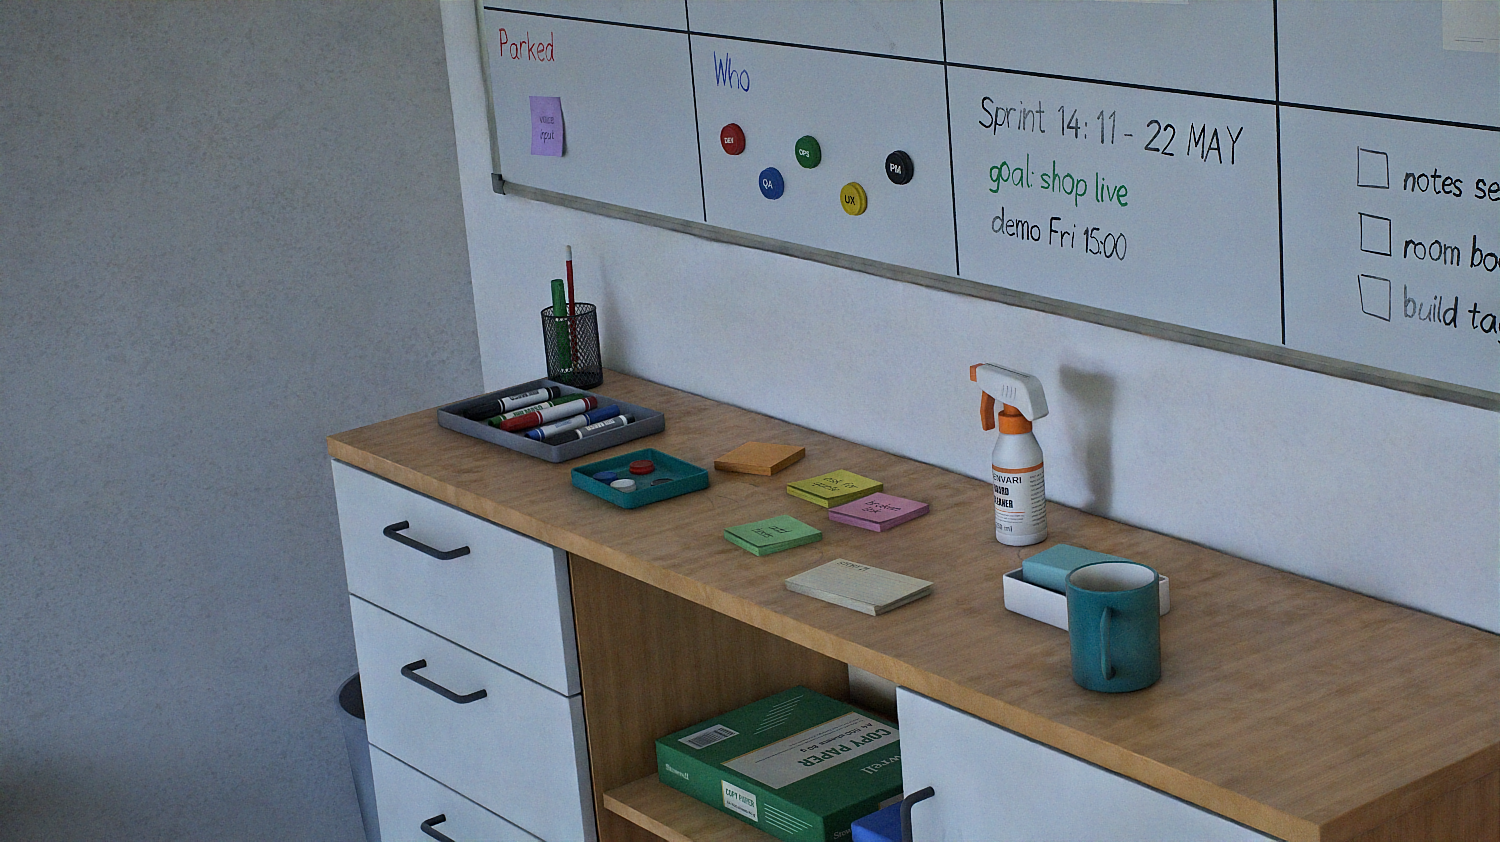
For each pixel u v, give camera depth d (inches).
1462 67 90.64
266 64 139.65
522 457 125.42
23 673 137.72
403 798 134.16
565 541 115.05
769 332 127.67
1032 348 112.62
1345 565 101.17
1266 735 88.75
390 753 134.14
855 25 116.09
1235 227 100.81
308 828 149.63
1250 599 100.56
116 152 135.59
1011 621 100.39
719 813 117.05
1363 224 95.75
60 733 139.57
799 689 124.36
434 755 130.19
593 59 133.27
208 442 141.60
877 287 120.13
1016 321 113.03
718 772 116.59
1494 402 92.67
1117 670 92.67
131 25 134.85
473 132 145.50
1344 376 97.95
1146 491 109.06
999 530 108.53
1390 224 94.74
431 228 147.34
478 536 121.26
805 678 126.12
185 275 139.07
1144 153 103.75
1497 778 87.52
